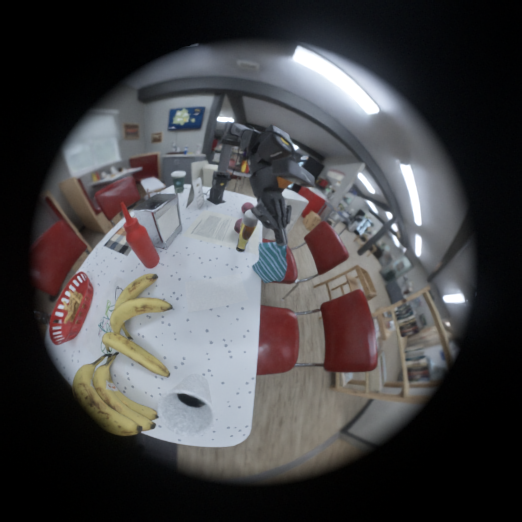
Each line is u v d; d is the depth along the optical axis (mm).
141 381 67
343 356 263
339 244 577
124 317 110
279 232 226
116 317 95
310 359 789
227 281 302
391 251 5332
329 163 2279
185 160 1362
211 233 394
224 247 373
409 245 2062
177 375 119
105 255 169
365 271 908
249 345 217
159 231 226
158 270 245
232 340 215
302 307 1172
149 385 72
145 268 229
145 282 183
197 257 316
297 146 2400
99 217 512
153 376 91
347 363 227
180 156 1312
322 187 2614
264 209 188
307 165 2633
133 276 199
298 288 1325
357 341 251
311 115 672
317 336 979
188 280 266
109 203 301
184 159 1339
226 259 347
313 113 625
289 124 1419
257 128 2006
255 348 216
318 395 494
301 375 662
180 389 64
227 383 144
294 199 1143
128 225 126
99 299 105
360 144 757
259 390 524
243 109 1092
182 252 307
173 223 293
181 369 132
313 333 995
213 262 325
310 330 1011
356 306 333
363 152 862
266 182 177
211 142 1482
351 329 304
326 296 1398
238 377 160
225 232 419
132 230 137
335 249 596
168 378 105
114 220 819
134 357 76
